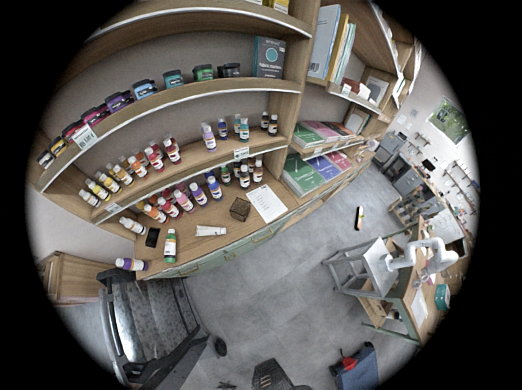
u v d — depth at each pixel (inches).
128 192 11.24
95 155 8.37
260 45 6.86
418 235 18.89
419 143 45.49
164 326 14.51
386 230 51.11
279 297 37.07
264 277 42.13
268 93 16.55
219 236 19.85
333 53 6.40
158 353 7.94
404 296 10.05
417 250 15.86
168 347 10.73
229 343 25.08
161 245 17.84
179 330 17.35
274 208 23.43
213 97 13.59
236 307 34.57
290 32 6.02
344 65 7.41
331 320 28.52
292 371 16.21
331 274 41.01
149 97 5.73
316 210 61.10
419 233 19.04
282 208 23.46
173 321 18.05
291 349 23.01
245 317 32.22
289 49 8.37
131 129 10.26
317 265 44.12
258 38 6.14
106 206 9.14
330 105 24.23
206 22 3.99
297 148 18.54
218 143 17.08
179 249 17.86
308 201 25.47
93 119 4.07
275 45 7.08
